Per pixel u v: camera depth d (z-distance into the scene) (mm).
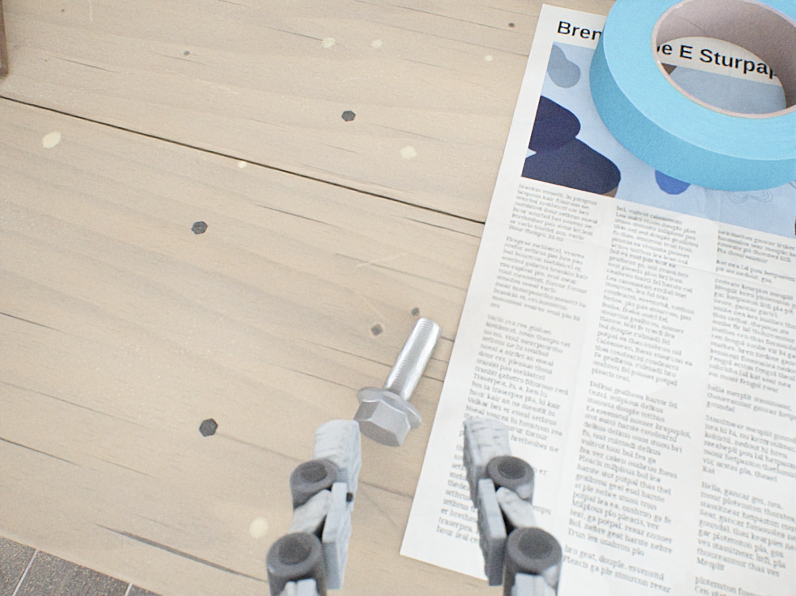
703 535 208
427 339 226
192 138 282
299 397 229
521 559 125
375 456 220
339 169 275
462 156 278
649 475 216
